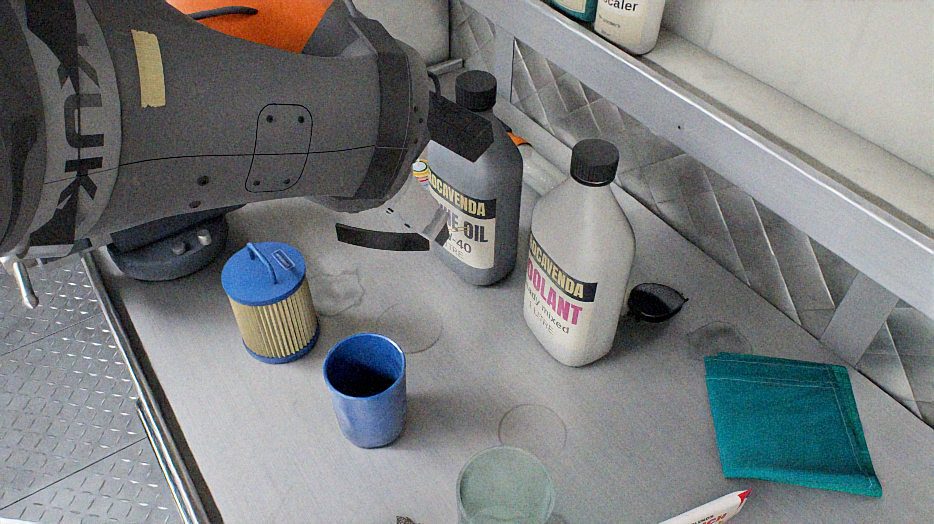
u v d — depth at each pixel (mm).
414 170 879
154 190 329
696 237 870
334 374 661
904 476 658
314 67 370
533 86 1028
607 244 629
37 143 266
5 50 254
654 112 634
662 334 775
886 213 495
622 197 936
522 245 872
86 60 281
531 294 738
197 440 683
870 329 709
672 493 647
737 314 796
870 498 643
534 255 700
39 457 1635
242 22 406
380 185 434
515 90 1072
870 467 660
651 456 673
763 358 749
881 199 559
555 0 767
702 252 864
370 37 414
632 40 695
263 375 736
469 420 700
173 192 338
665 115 624
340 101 381
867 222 500
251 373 738
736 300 810
